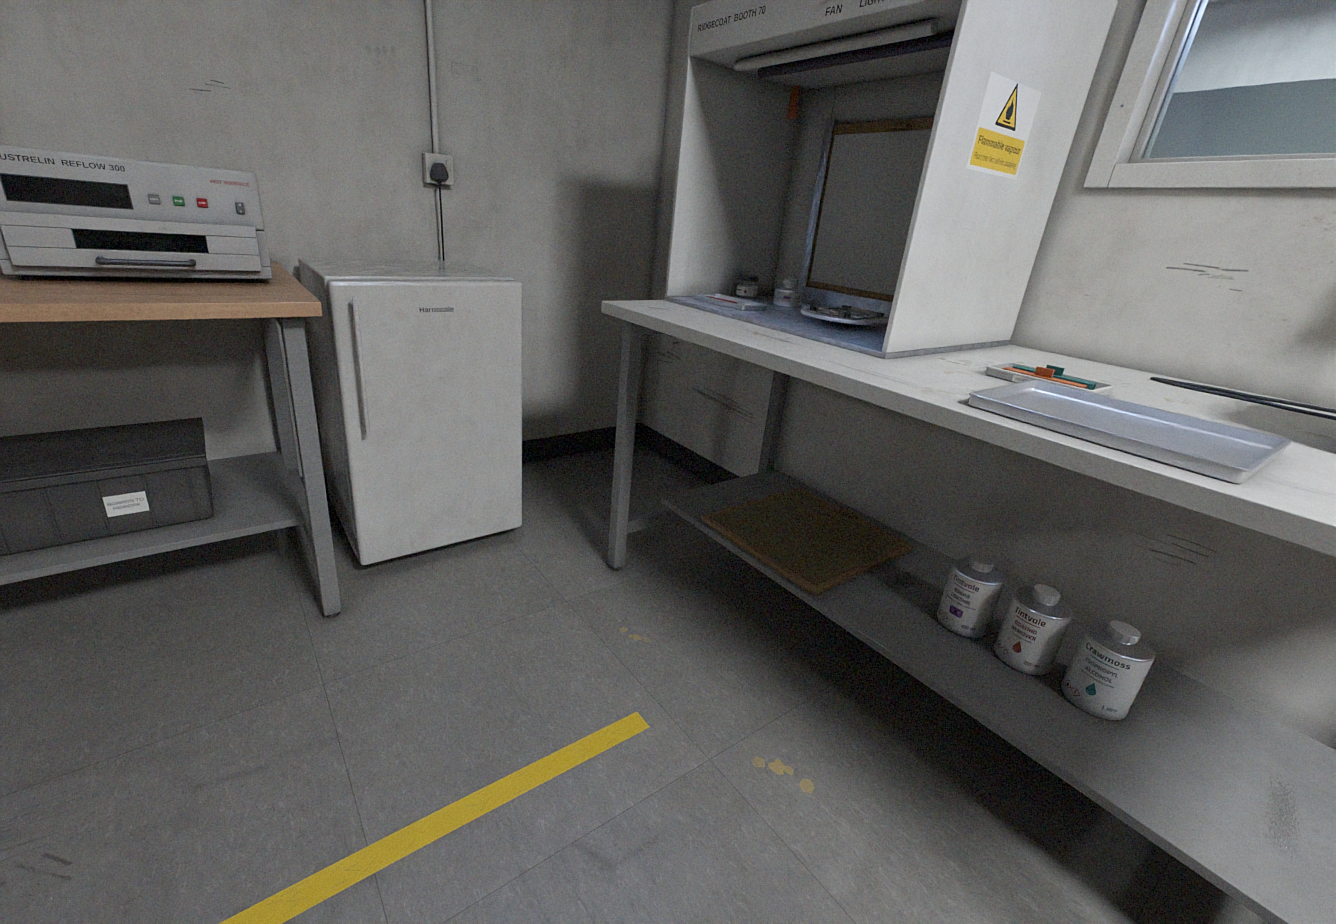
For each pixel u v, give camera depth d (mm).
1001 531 1534
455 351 1599
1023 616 1174
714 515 1699
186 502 1446
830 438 1930
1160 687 1197
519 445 1818
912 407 884
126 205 1174
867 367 1046
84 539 1357
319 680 1315
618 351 2595
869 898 982
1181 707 1150
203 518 1479
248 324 1769
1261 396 1063
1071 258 1319
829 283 1674
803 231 1733
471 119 1932
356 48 1695
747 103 1563
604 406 2653
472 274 1676
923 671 1179
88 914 882
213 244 1253
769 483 1975
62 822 999
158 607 1495
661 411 2657
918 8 1002
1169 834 897
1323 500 621
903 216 1468
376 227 1879
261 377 1836
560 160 2152
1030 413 791
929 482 1674
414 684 1327
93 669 1299
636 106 2251
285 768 1113
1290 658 1144
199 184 1225
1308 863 876
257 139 1637
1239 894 831
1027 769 1250
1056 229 1333
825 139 1606
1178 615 1267
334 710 1243
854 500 1891
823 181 1632
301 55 1631
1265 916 813
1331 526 565
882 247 1527
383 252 1915
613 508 1747
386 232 1901
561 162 2156
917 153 1416
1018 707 1109
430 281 1507
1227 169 1099
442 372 1598
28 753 1109
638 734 1250
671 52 2246
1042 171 1232
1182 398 1025
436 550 1835
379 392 1519
